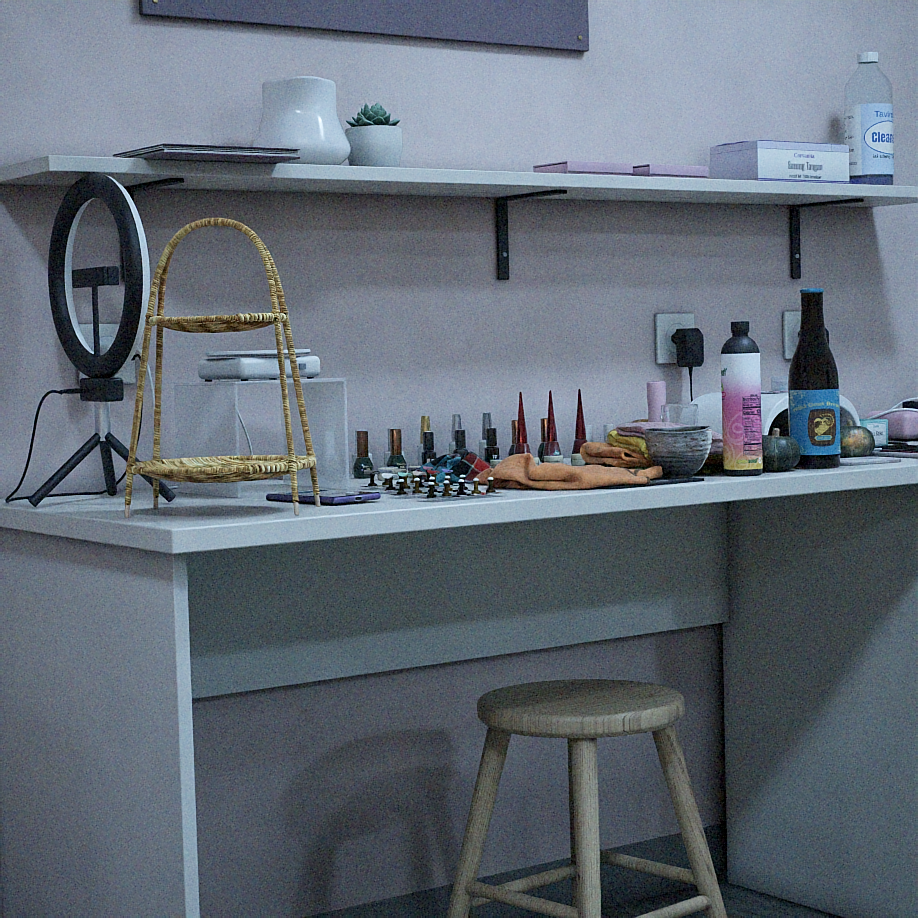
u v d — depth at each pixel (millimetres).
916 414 3356
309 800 2897
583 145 3163
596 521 3151
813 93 3464
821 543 3143
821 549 3144
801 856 3220
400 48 2950
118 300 2692
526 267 3103
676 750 2716
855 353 3547
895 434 3364
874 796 3080
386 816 2978
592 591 3151
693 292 3312
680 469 2581
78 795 2373
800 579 3187
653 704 2656
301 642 2834
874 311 3573
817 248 3482
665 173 3060
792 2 3427
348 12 2878
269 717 2853
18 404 2611
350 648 2884
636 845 3275
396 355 2963
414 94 2967
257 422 2826
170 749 2160
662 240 3268
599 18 3174
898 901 3050
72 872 2401
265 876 2857
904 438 3354
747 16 3365
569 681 2853
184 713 2144
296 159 2560
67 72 2637
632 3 3214
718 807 3383
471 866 2732
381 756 2970
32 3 2605
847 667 3112
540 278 3120
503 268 3066
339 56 2888
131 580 2217
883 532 3033
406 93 2959
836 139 3502
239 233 2799
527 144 3096
